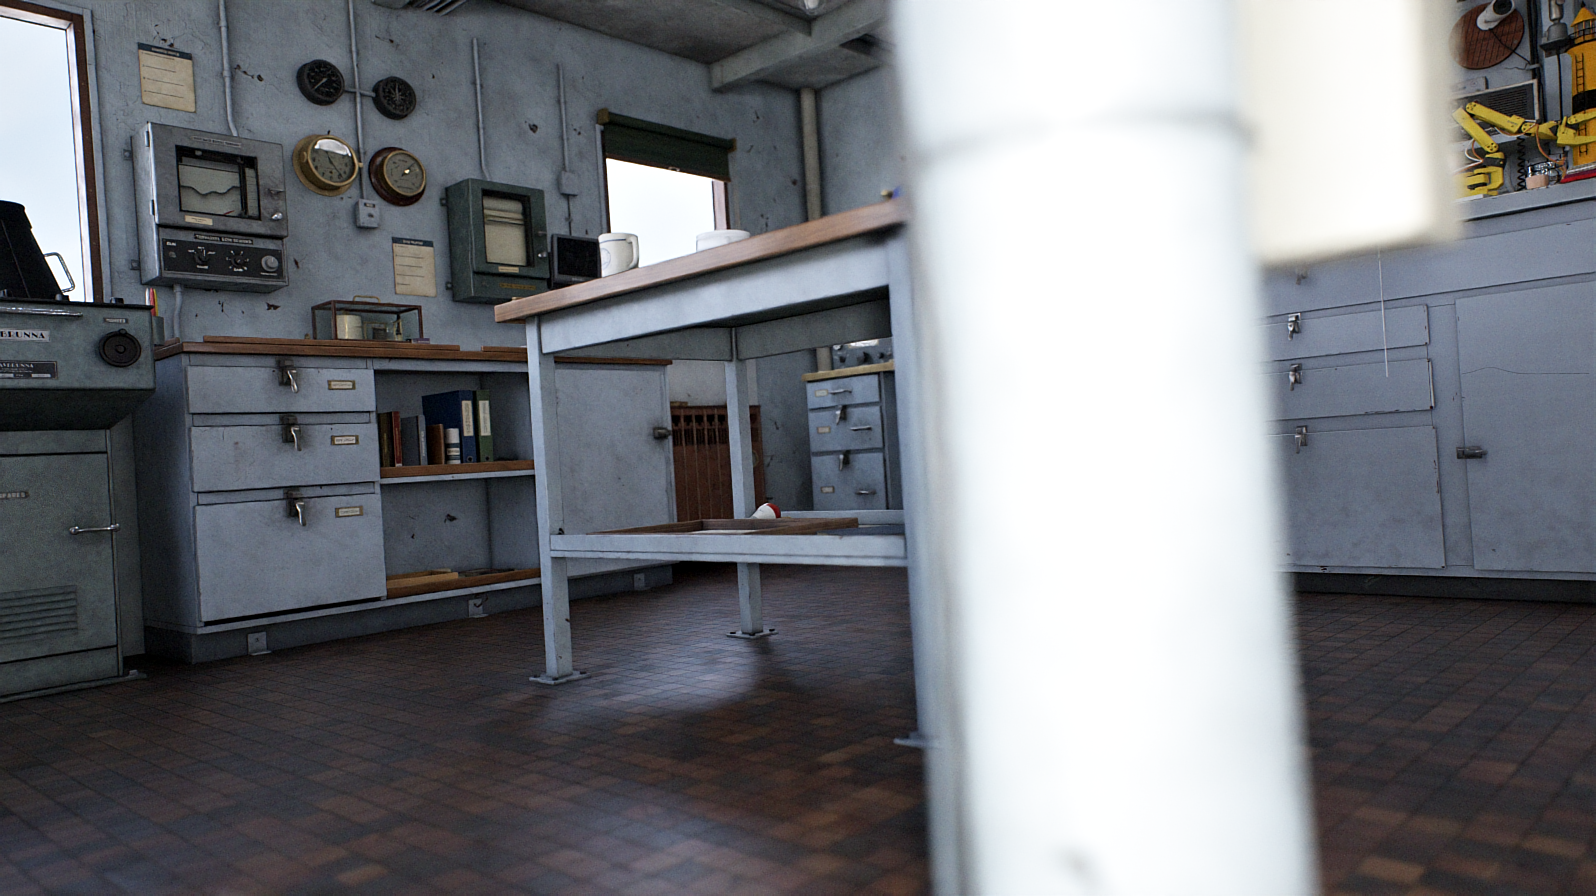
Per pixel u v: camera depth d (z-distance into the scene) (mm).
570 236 4375
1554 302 2642
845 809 1439
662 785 1600
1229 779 406
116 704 2552
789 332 2770
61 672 2797
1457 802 1340
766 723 1934
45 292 2877
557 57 4585
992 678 429
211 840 1497
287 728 2162
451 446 3724
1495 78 3615
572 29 4648
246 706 2415
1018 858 422
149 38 3481
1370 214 469
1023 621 418
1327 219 481
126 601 3346
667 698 2196
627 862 1299
